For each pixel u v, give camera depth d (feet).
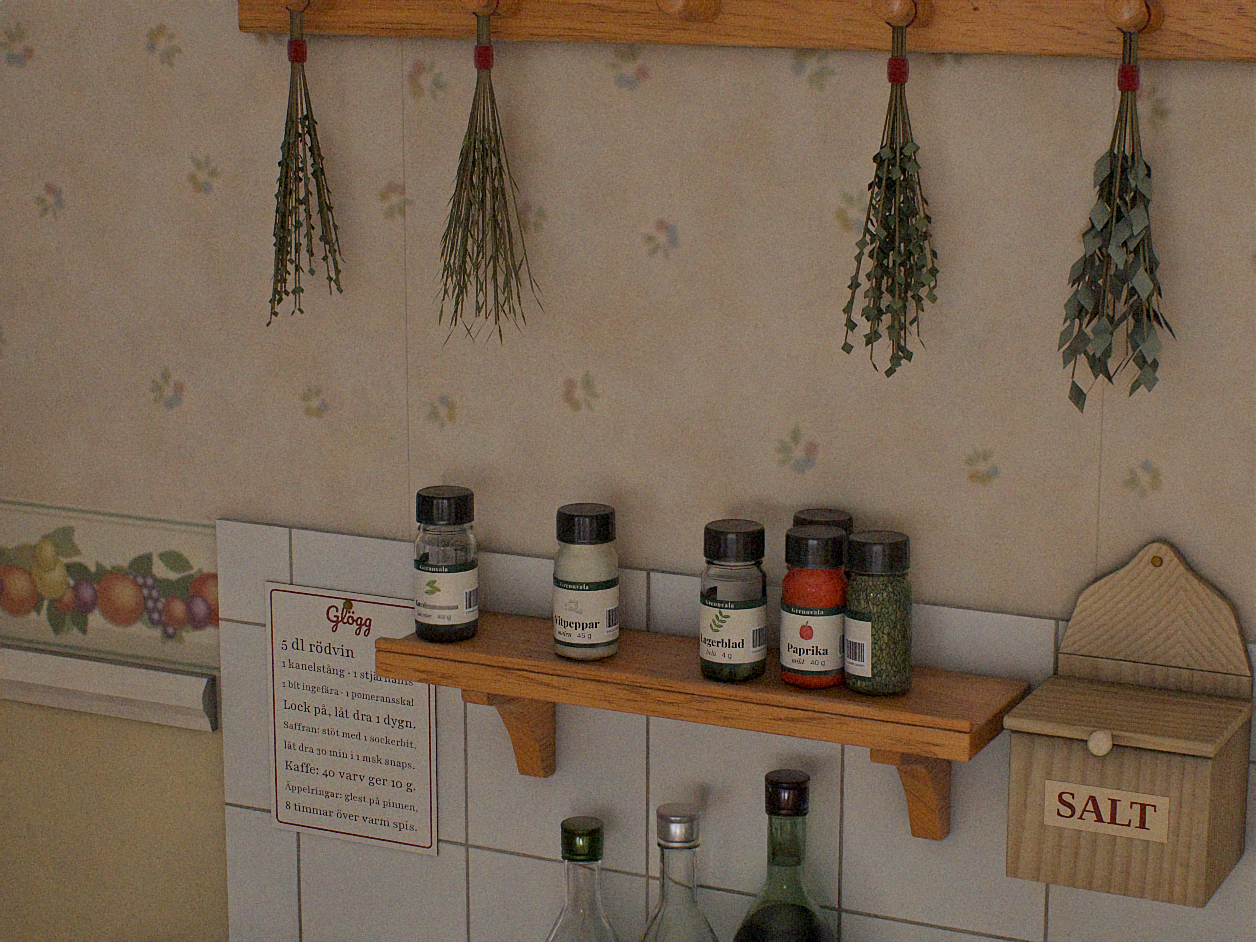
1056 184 5.838
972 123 5.894
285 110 6.647
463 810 6.777
